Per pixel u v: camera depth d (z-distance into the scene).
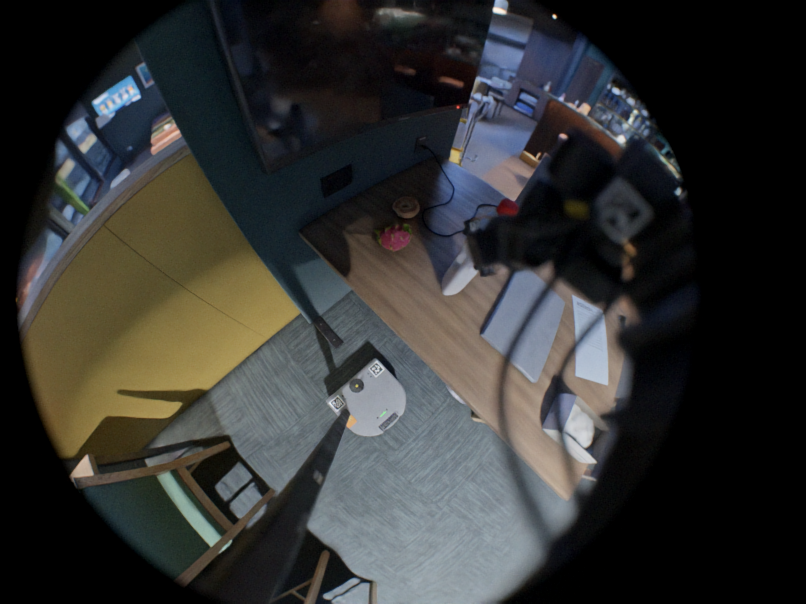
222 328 0.838
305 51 0.215
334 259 0.596
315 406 1.073
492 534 0.660
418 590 0.509
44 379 0.196
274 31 0.160
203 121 0.245
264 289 0.888
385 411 0.924
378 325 1.273
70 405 0.301
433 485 0.862
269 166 0.362
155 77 0.132
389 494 0.851
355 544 0.704
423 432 1.003
